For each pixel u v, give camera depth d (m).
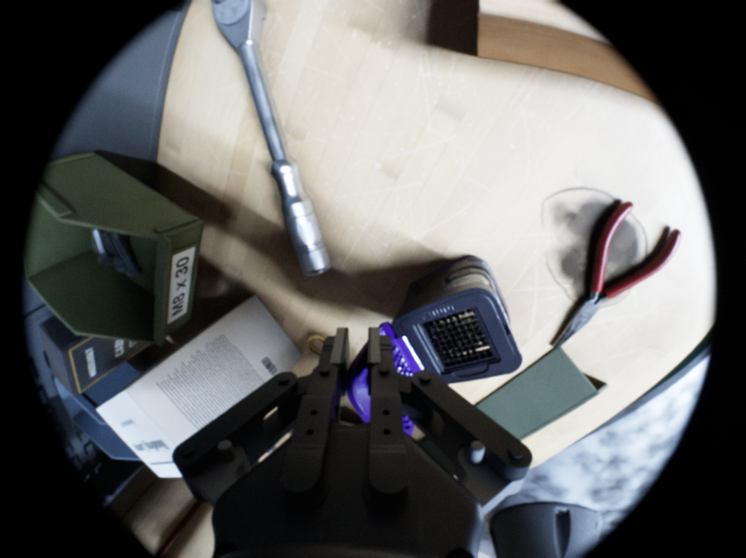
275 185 0.266
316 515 0.082
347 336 0.174
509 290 0.242
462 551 0.072
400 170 0.229
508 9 0.103
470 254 0.240
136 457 0.348
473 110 0.196
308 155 0.245
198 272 0.345
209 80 0.241
